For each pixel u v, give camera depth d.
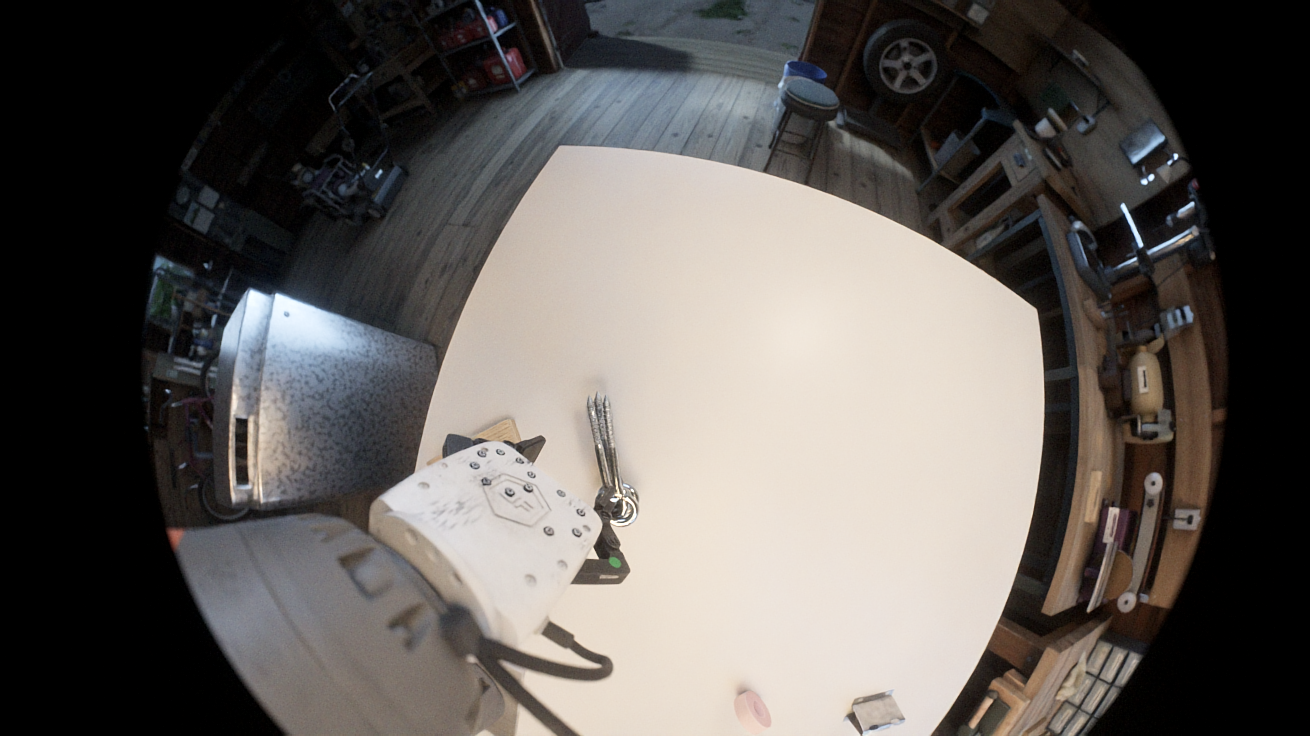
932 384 0.362
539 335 0.387
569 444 0.355
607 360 0.378
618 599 0.310
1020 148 0.549
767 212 0.425
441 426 0.361
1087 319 0.364
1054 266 0.474
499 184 1.434
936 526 0.315
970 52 0.673
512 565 0.086
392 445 0.779
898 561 0.307
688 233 0.417
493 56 1.387
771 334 0.381
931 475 0.333
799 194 0.434
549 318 0.392
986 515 0.309
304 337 0.455
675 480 0.345
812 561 0.316
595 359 0.378
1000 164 0.700
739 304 0.391
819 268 0.402
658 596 0.311
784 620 0.298
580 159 0.462
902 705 0.230
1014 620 0.460
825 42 1.151
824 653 0.280
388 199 1.423
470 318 0.397
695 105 1.547
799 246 0.411
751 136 1.464
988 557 0.290
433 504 0.084
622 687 0.273
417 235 1.388
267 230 1.110
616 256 0.410
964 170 1.113
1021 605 0.418
